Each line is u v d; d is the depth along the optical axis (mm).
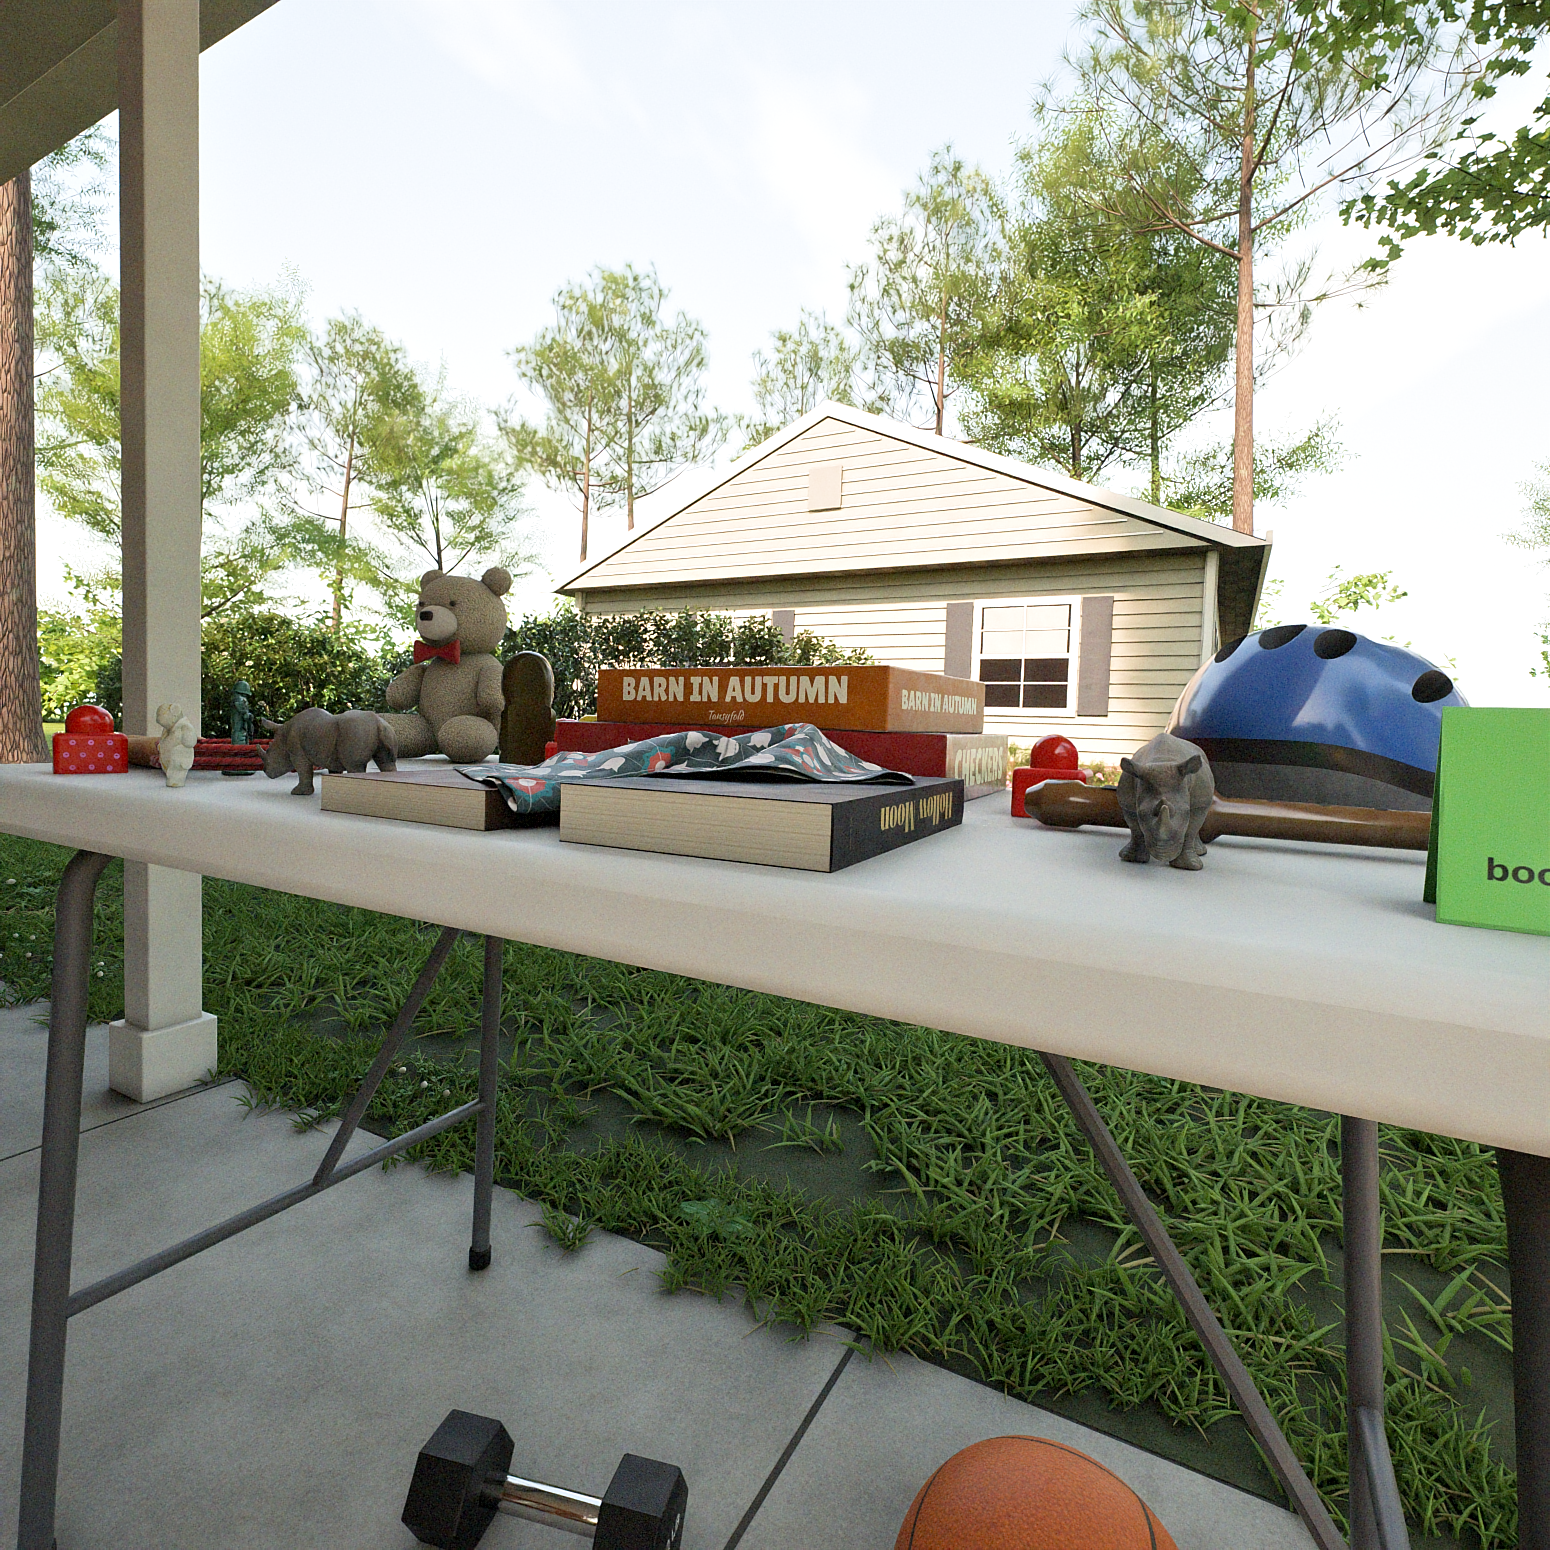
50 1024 712
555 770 454
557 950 2753
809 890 303
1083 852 407
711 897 318
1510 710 277
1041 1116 1658
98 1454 878
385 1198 1355
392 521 43215
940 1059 1883
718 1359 1035
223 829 478
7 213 9003
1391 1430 943
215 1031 1761
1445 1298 1156
